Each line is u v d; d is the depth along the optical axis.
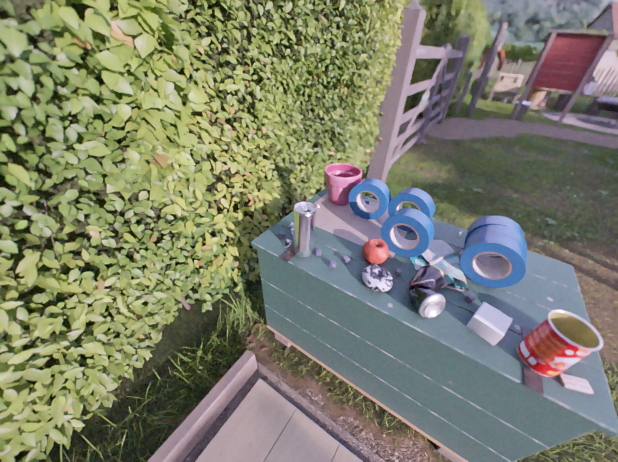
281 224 0.833
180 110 0.668
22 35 0.378
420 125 3.049
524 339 0.497
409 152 3.136
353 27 1.161
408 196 0.765
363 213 0.869
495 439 0.594
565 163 3.071
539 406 0.474
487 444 0.621
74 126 0.540
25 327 0.623
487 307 0.547
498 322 0.517
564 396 0.441
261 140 1.084
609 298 1.345
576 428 0.451
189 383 0.879
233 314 1.105
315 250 0.736
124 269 0.766
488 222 0.664
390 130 1.980
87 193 0.686
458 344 0.517
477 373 0.522
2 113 0.408
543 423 0.488
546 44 4.397
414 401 0.709
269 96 0.921
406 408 0.752
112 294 0.731
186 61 0.640
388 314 0.571
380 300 0.600
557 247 1.695
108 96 0.547
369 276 0.620
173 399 0.886
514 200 2.197
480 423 0.596
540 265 0.723
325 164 1.603
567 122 5.171
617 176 2.827
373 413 0.879
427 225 0.652
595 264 1.569
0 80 0.385
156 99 0.607
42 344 0.598
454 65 3.916
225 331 1.107
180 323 1.128
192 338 1.074
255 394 0.884
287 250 0.727
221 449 0.758
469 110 5.007
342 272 0.669
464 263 0.651
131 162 0.706
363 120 1.642
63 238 0.623
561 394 0.444
